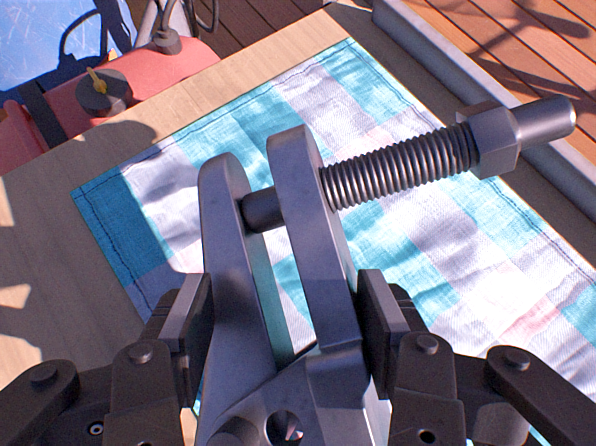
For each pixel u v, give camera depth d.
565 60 1.484
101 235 0.225
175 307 0.109
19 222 0.229
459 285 0.215
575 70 1.465
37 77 0.781
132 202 0.233
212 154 0.246
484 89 0.244
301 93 0.266
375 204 0.234
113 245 0.222
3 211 0.232
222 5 1.579
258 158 0.246
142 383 0.081
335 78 0.271
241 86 0.270
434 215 0.232
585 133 1.358
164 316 0.112
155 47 0.639
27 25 0.700
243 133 0.253
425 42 0.262
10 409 0.075
